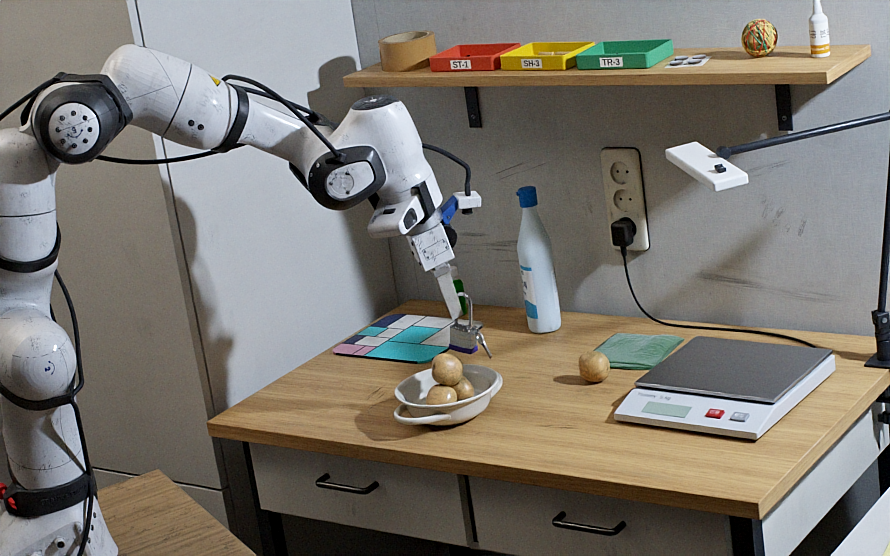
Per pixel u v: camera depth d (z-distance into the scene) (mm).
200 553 2573
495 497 2571
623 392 2701
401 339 3074
